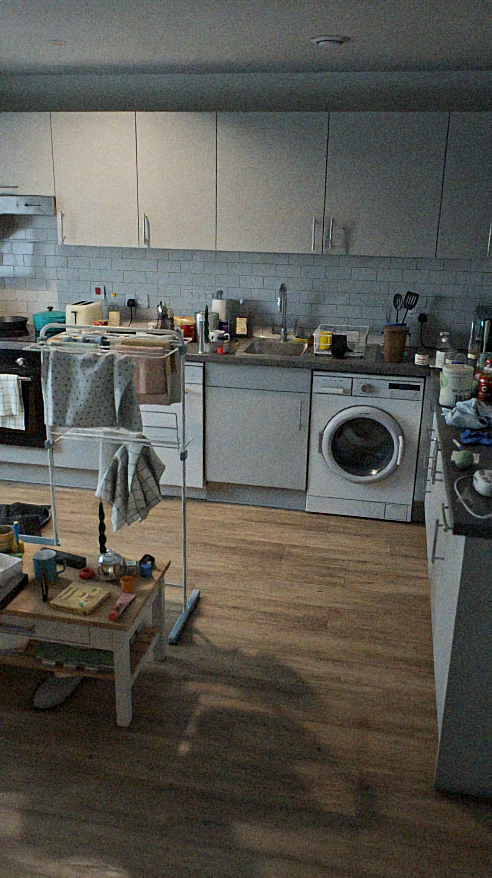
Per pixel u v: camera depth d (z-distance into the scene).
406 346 4.378
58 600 2.476
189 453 4.258
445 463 2.459
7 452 4.521
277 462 4.180
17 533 2.766
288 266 4.392
